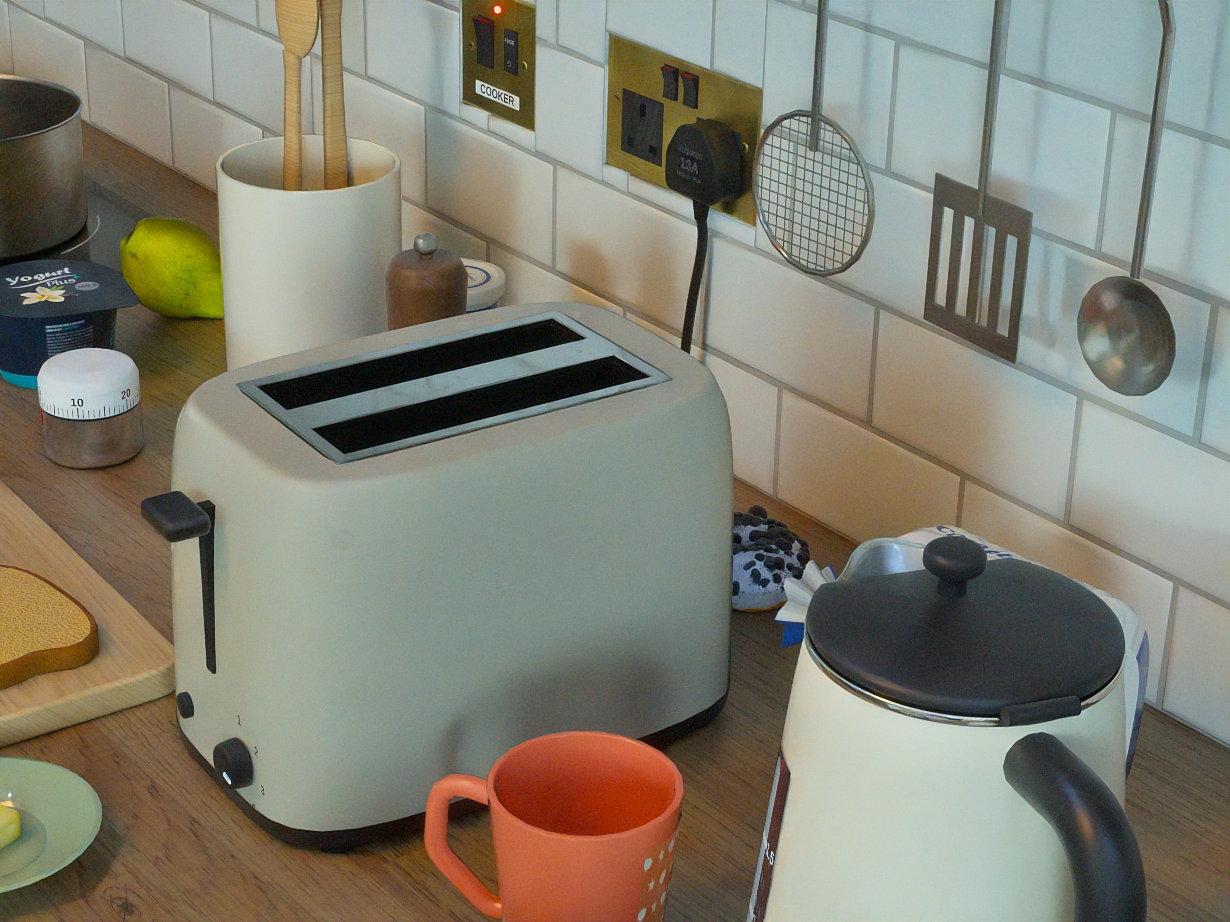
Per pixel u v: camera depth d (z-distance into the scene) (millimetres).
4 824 1102
